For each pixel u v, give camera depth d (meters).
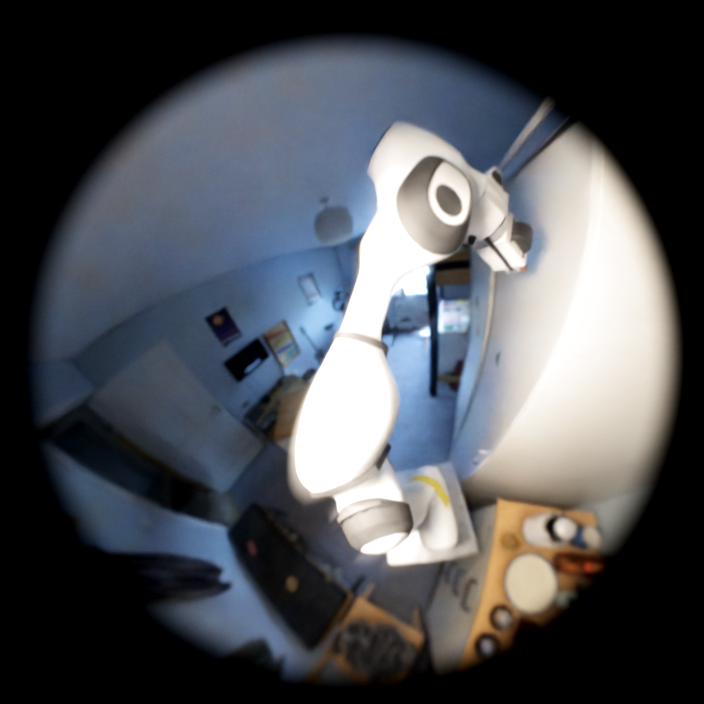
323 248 3.006
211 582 0.292
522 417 0.220
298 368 2.815
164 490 1.543
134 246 0.319
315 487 0.153
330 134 0.317
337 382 0.142
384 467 0.219
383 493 0.172
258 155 0.313
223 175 0.325
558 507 0.293
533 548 0.201
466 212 0.093
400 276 0.210
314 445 0.140
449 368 2.120
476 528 0.466
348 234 1.015
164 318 1.105
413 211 0.097
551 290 0.170
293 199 0.755
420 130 0.072
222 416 1.580
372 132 0.336
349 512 0.145
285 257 2.314
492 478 0.404
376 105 0.208
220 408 1.564
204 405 1.413
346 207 1.188
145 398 0.895
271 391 2.217
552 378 0.153
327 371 0.155
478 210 0.116
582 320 0.095
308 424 0.147
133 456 1.494
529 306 0.258
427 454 1.406
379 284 0.222
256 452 1.951
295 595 0.407
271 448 2.029
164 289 0.896
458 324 1.870
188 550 0.403
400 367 2.676
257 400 2.169
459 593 0.267
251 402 2.087
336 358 0.167
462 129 0.285
